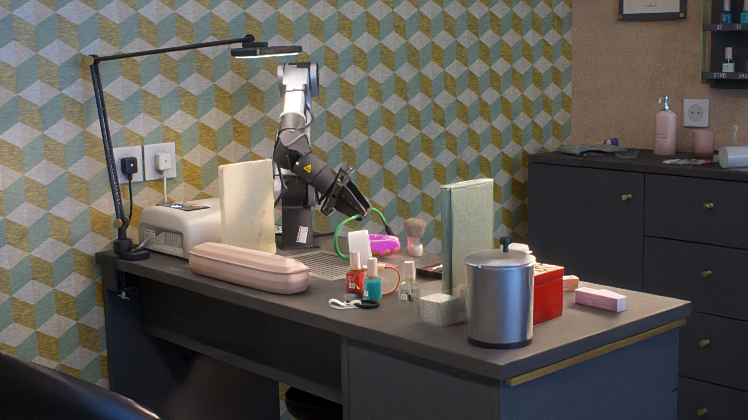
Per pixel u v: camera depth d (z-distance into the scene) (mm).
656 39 3277
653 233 2967
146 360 2526
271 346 2119
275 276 1979
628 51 3358
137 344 2505
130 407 1632
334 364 1975
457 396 1626
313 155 2305
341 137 2899
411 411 1709
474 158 3261
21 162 2302
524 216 3448
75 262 2412
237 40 2248
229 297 2037
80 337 2440
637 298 1891
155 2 2478
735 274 2794
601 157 3157
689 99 3209
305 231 2412
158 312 2437
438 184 3168
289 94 2411
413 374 1694
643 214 2986
